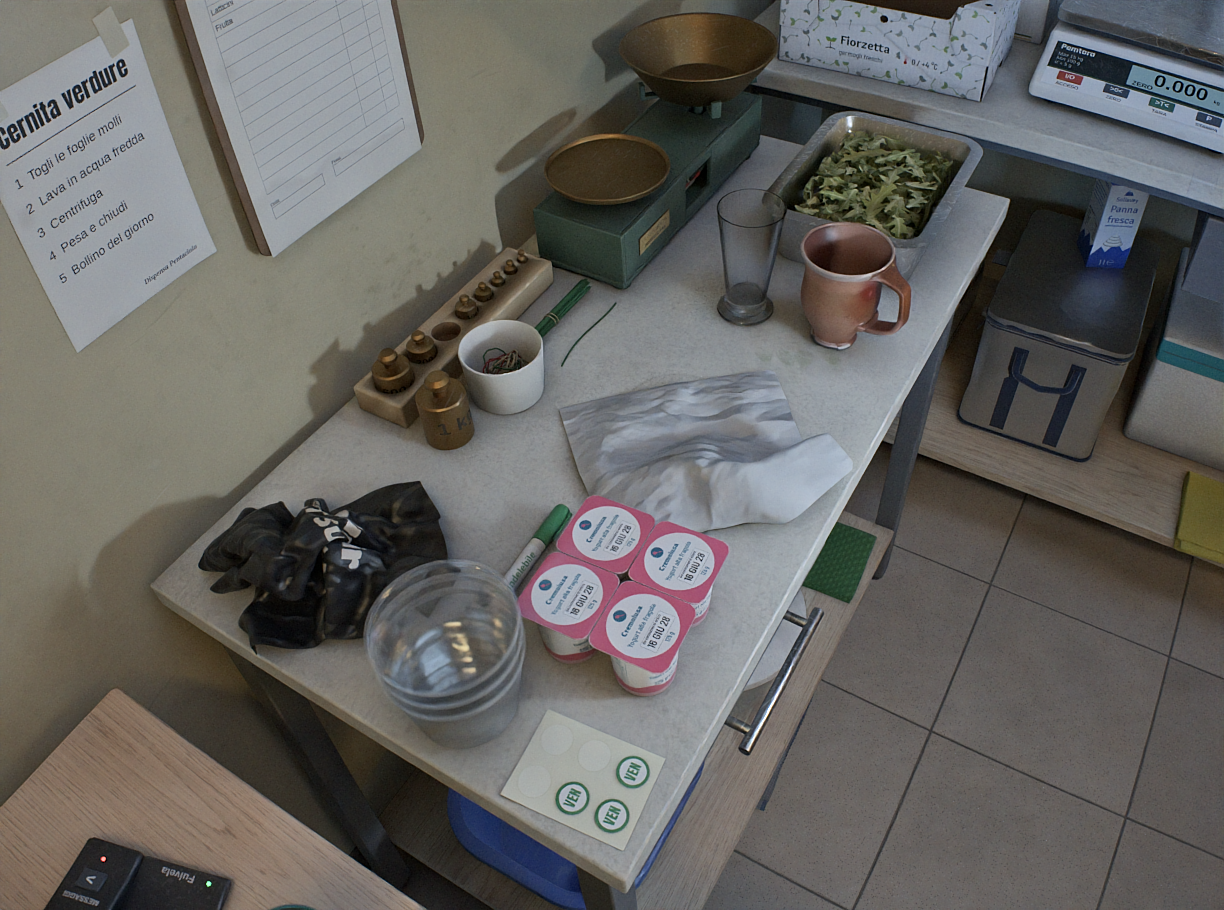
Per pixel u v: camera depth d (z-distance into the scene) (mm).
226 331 853
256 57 757
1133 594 1722
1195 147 1199
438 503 898
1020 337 1580
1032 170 1897
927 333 1036
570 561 764
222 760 1054
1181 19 1245
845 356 1016
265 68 769
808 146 1172
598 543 776
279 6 757
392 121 920
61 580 781
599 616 728
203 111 748
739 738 1400
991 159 1929
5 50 584
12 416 690
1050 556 1791
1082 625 1684
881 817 1467
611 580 750
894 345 1024
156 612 893
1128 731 1537
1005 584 1753
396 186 980
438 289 1103
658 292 1106
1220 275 1236
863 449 923
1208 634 1652
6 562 724
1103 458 1690
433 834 1320
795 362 1013
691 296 1098
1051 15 1430
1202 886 1346
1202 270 1246
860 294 947
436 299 1106
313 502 869
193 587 842
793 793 1501
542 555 851
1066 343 1538
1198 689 1579
